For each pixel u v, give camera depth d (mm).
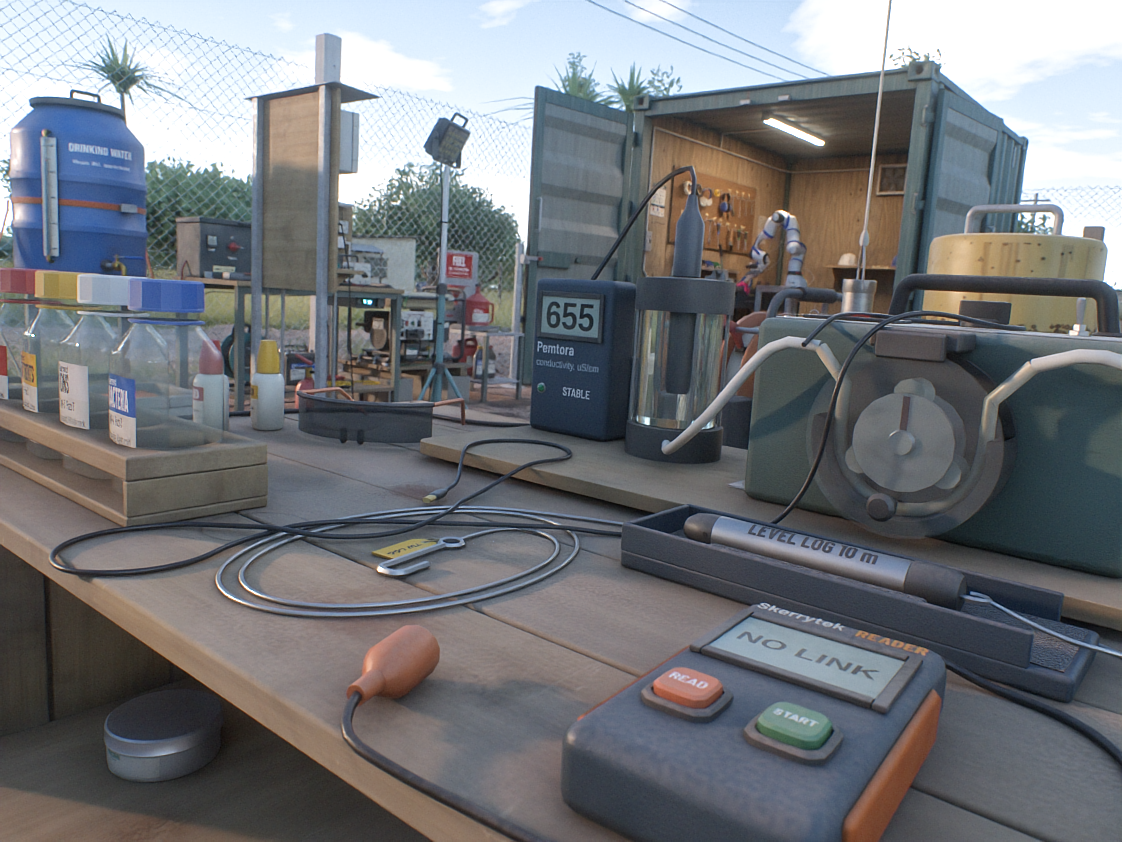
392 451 798
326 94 3311
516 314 6450
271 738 820
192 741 748
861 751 249
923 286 659
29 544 486
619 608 431
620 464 708
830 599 415
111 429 554
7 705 794
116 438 548
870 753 250
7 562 777
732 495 619
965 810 274
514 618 410
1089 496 471
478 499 637
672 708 263
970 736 321
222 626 381
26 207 3428
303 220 3514
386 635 382
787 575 428
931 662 317
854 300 1050
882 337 495
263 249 3726
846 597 409
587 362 808
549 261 6589
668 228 7676
